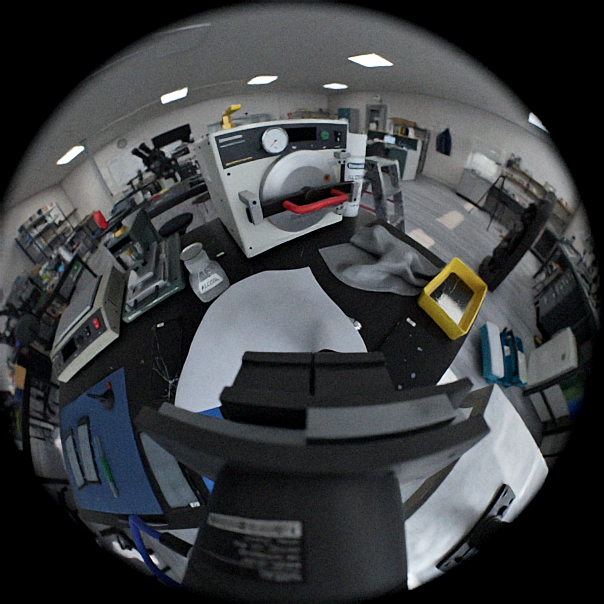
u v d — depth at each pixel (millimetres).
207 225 472
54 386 370
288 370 56
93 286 263
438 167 2914
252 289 229
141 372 223
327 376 52
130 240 235
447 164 2620
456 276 273
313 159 219
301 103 3726
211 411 190
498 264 923
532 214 427
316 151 228
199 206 2532
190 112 2589
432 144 2571
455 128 1683
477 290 243
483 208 2362
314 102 3811
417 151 2259
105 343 242
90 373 217
